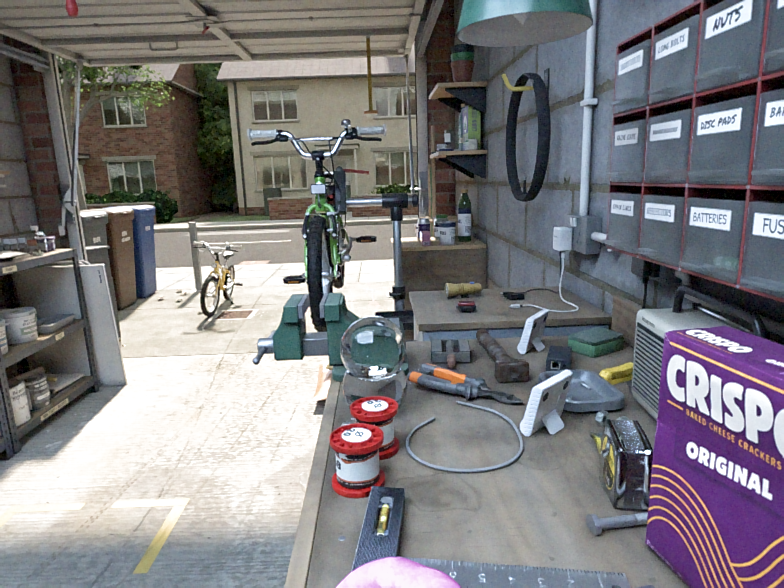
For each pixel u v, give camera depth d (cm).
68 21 284.7
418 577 37.6
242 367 367.5
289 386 330.7
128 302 560.4
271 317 499.4
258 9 275.9
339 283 242.3
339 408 83.4
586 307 127.6
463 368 98.8
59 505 214.9
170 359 389.6
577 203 139.1
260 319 493.5
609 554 49.8
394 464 66.7
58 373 339.4
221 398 316.0
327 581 47.7
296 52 371.8
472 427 75.7
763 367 37.4
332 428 77.0
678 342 44.6
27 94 335.6
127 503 214.6
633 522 53.1
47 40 319.8
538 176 150.3
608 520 53.0
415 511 57.2
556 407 75.4
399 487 61.7
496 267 238.3
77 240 358.4
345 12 286.0
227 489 222.1
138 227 582.1
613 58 115.3
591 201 130.0
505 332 119.7
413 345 113.2
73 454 255.8
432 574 37.9
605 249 123.0
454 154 247.0
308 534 54.1
